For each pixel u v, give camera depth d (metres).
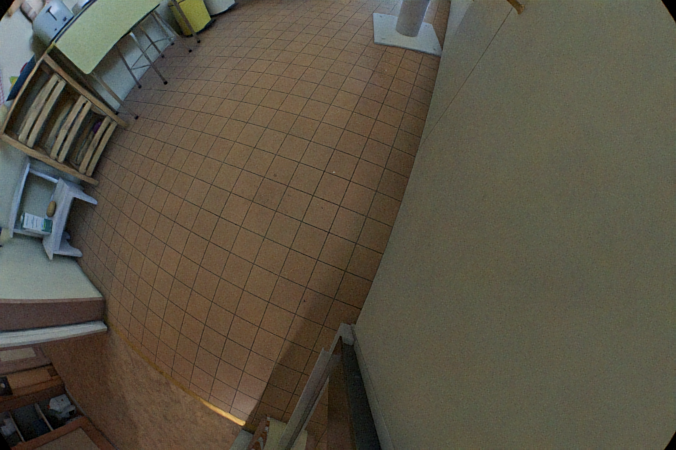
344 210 0.770
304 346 0.688
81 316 0.506
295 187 0.781
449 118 0.413
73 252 0.636
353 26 0.967
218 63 0.904
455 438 0.088
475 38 0.327
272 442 0.494
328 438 0.200
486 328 0.126
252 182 0.782
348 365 0.367
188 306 0.696
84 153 0.730
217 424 0.605
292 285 0.723
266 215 0.762
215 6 0.926
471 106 0.296
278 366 0.671
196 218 0.755
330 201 0.775
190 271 0.720
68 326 0.413
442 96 0.543
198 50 0.937
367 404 0.244
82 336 0.466
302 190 0.780
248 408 0.632
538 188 0.118
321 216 0.765
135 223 0.745
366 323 0.477
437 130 0.493
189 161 0.796
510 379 0.082
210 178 0.783
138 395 0.593
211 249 0.737
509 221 0.145
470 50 0.353
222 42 0.944
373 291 0.552
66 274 0.540
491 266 0.151
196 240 0.741
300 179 0.787
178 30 0.953
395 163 0.805
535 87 0.127
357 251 0.747
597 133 0.061
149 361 0.638
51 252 0.463
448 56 0.604
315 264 0.737
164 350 0.656
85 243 0.716
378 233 0.759
